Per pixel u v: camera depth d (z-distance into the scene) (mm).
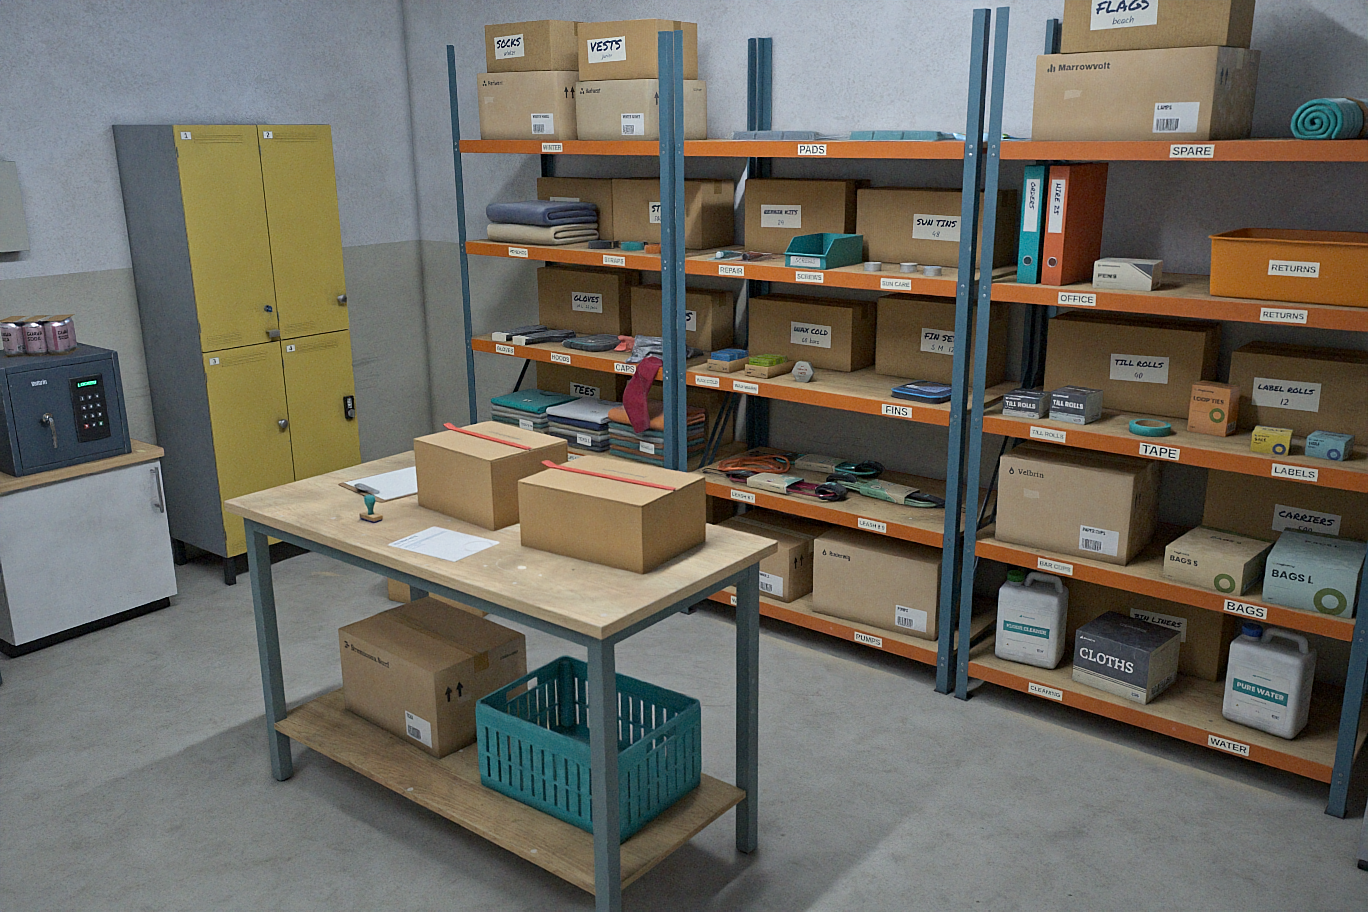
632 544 2494
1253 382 3189
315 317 4678
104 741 3452
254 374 4509
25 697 3725
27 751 3405
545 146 4217
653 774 2680
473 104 5122
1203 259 3418
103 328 4460
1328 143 2716
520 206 4457
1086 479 3298
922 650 3694
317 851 2918
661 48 3810
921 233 3700
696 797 2802
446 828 3004
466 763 2960
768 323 4158
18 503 3876
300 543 2898
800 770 3254
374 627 3179
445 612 3273
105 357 4022
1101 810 3061
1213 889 2751
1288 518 3265
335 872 2835
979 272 3538
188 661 3956
